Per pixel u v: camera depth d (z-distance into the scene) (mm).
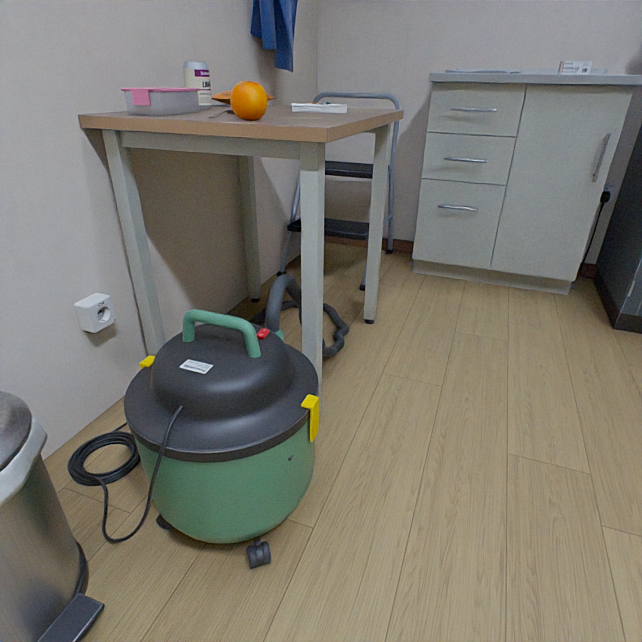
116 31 1048
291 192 2134
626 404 1298
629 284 1592
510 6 1811
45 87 911
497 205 1854
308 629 752
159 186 1276
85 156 1029
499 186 1819
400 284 2044
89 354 1145
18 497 623
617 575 843
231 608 779
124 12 1059
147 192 1236
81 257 1068
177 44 1243
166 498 780
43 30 887
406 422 1214
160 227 1311
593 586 824
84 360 1133
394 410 1257
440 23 1918
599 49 1773
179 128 916
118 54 1064
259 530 816
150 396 777
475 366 1460
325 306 1769
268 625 756
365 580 827
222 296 1709
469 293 1968
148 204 1248
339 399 1297
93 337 1147
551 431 1192
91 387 1171
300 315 1215
